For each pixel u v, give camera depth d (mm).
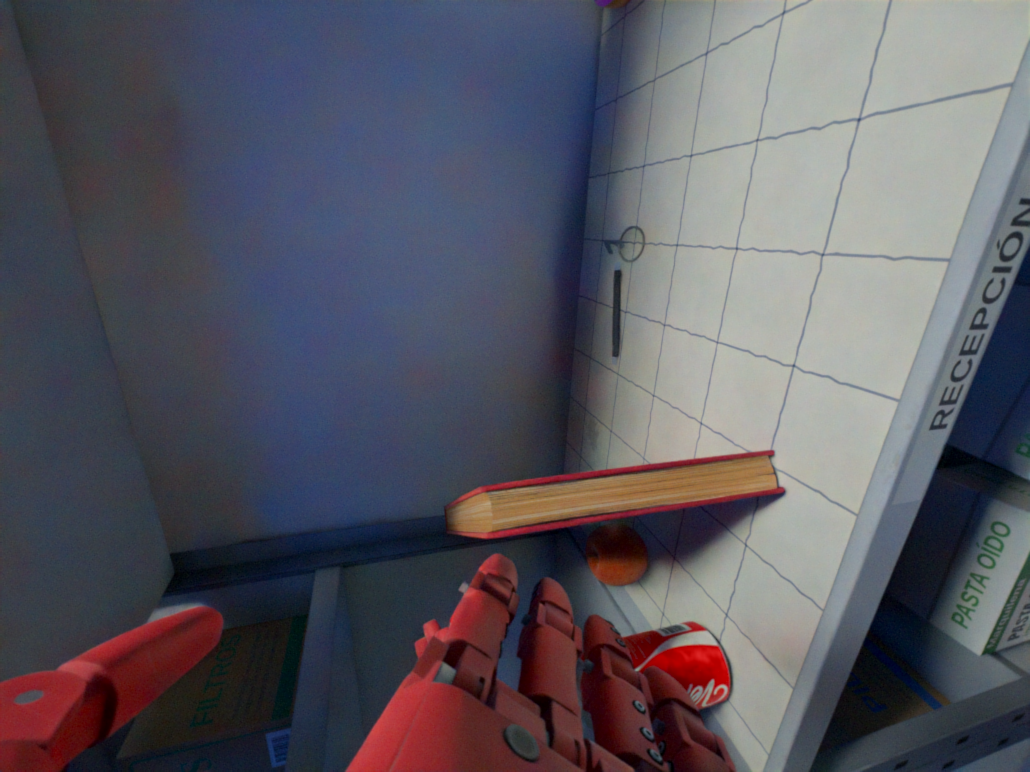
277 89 449
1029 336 383
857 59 242
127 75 415
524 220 560
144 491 515
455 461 652
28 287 364
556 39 501
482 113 506
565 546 699
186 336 501
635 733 95
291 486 596
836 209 258
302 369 548
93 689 72
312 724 413
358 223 510
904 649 592
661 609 457
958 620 445
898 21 222
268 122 456
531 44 496
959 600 443
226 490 574
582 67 518
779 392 303
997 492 423
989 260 201
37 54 394
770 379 310
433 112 493
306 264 510
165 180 449
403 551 628
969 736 400
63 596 378
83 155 425
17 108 366
